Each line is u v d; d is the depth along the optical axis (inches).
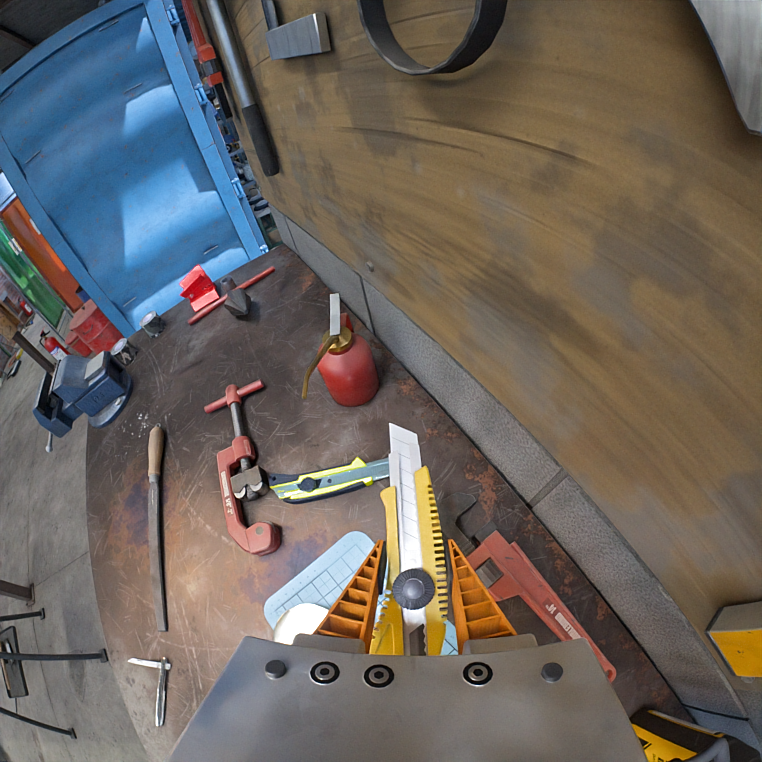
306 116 10.87
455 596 4.93
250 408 20.97
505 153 5.12
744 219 1.98
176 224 60.97
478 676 2.44
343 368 16.89
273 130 15.05
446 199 7.61
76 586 45.46
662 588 7.34
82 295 78.84
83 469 64.03
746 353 2.80
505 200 5.97
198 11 11.13
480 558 12.75
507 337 8.80
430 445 17.43
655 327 4.37
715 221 2.43
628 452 6.34
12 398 98.06
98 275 56.29
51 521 55.89
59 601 43.02
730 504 3.74
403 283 12.90
